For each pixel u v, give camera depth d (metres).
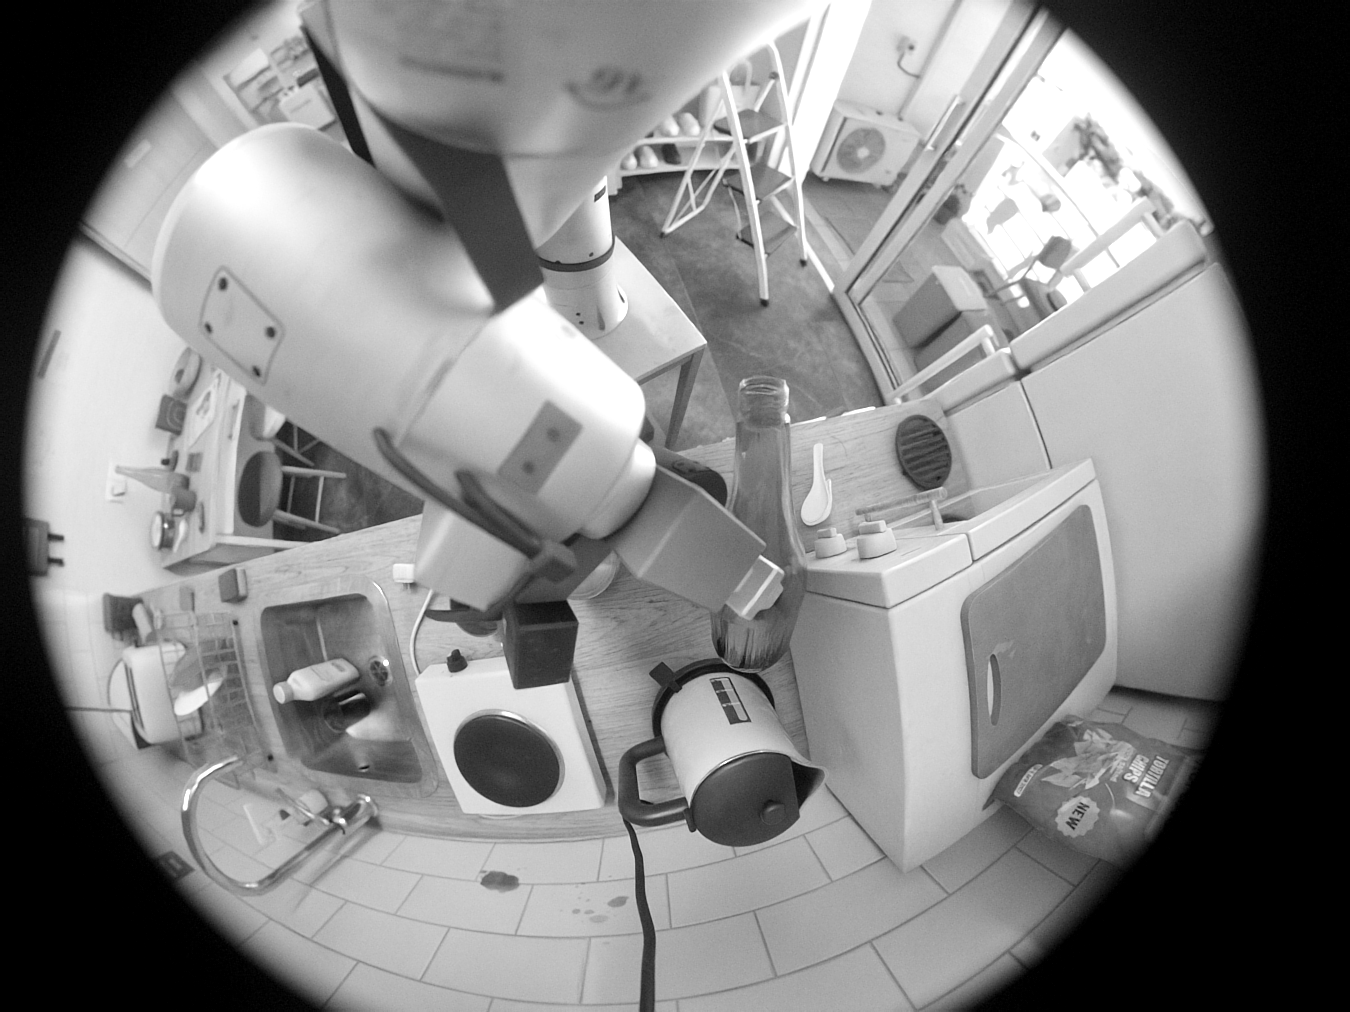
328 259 0.062
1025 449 0.388
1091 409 0.253
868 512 0.423
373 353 0.077
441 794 0.407
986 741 0.185
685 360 0.620
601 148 0.066
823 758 0.368
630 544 0.154
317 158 0.052
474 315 0.092
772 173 1.225
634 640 0.473
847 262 1.714
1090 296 0.205
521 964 0.154
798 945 0.149
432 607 0.477
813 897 0.207
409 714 0.434
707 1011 0.092
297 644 0.531
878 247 1.207
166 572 0.617
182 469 0.670
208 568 0.844
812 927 0.166
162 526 0.562
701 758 0.275
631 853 0.357
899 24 0.649
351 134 0.074
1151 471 0.169
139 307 0.451
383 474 0.108
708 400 1.509
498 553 0.116
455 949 0.159
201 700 0.287
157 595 0.435
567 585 0.176
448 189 0.055
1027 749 0.185
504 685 0.400
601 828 0.405
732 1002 0.098
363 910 0.177
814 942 0.146
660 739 0.391
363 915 0.167
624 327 0.598
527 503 0.118
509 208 0.070
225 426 0.753
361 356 0.076
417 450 0.096
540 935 0.203
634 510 0.161
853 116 1.214
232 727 0.373
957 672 0.211
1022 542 0.233
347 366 0.075
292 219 0.052
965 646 0.213
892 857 0.189
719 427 1.484
